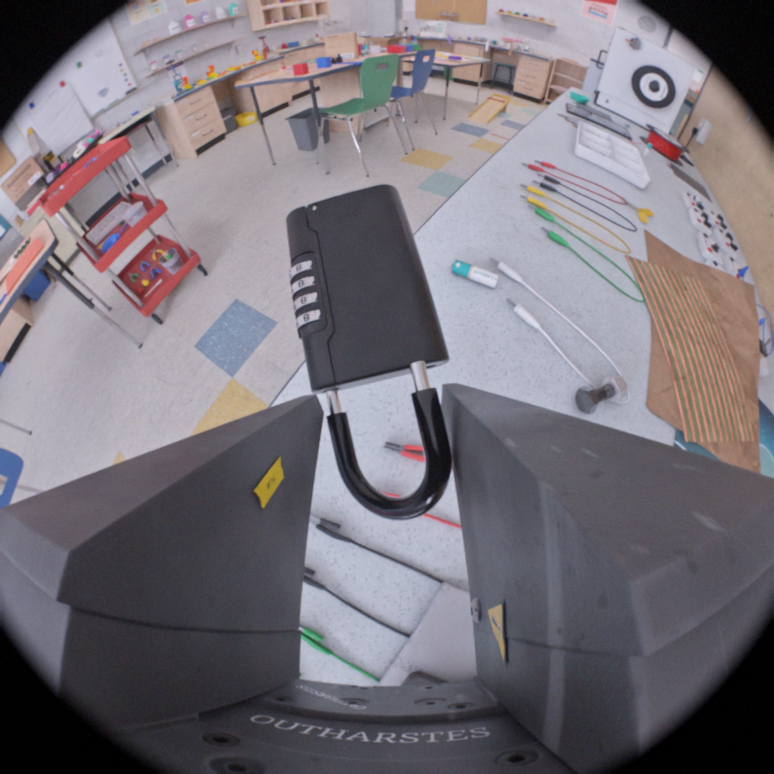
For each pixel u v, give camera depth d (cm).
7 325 114.1
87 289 113.5
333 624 17.0
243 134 232.8
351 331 10.4
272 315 122.2
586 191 38.0
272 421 6.5
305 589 18.1
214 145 228.7
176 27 109.8
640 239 33.1
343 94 170.7
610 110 76.9
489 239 31.8
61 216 56.7
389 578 18.4
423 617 16.5
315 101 123.2
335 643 16.3
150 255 134.6
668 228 35.4
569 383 24.0
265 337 117.7
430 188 159.3
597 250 31.1
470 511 6.1
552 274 29.4
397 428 23.1
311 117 164.8
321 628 16.8
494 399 6.6
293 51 217.3
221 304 127.0
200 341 118.9
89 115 117.0
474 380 24.5
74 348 124.6
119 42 83.6
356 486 10.1
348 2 214.0
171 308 128.9
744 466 17.8
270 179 175.5
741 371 22.9
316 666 15.4
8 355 124.6
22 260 55.1
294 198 160.8
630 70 52.3
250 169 187.2
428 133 201.0
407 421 23.3
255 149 206.5
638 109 65.0
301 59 234.3
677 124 257.0
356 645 16.3
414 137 196.7
